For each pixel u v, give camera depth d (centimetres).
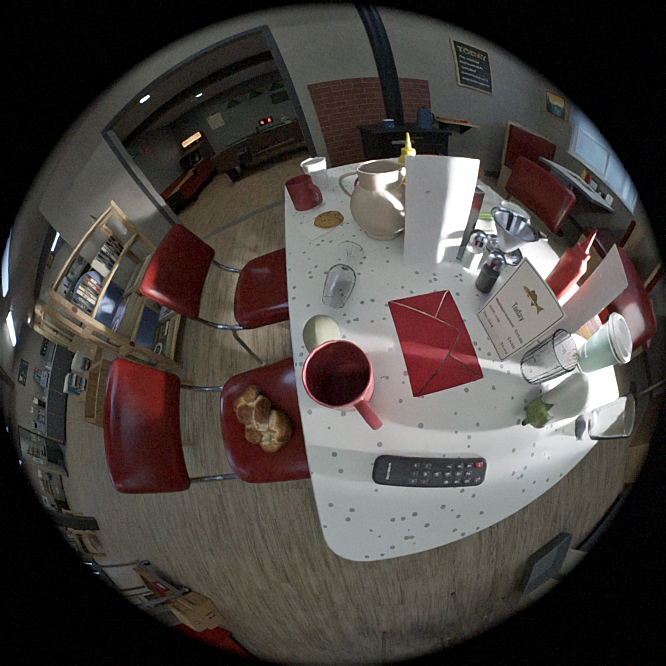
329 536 21.5
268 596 49.1
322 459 27.5
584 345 18.5
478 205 27.1
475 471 20.1
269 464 52.1
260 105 306.5
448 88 70.3
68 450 149.2
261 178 278.1
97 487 98.2
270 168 298.6
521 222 28.6
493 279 28.4
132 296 99.6
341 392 31.0
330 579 56.6
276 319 77.0
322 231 48.5
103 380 61.0
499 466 20.2
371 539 20.1
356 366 32.3
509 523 48.2
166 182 313.1
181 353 143.8
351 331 35.4
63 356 241.2
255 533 76.8
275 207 205.8
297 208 55.3
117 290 115.8
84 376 180.1
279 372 64.1
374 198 32.7
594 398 16.2
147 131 173.5
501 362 26.7
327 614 38.0
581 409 13.7
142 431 36.6
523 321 21.2
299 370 34.4
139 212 143.6
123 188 104.7
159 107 101.7
